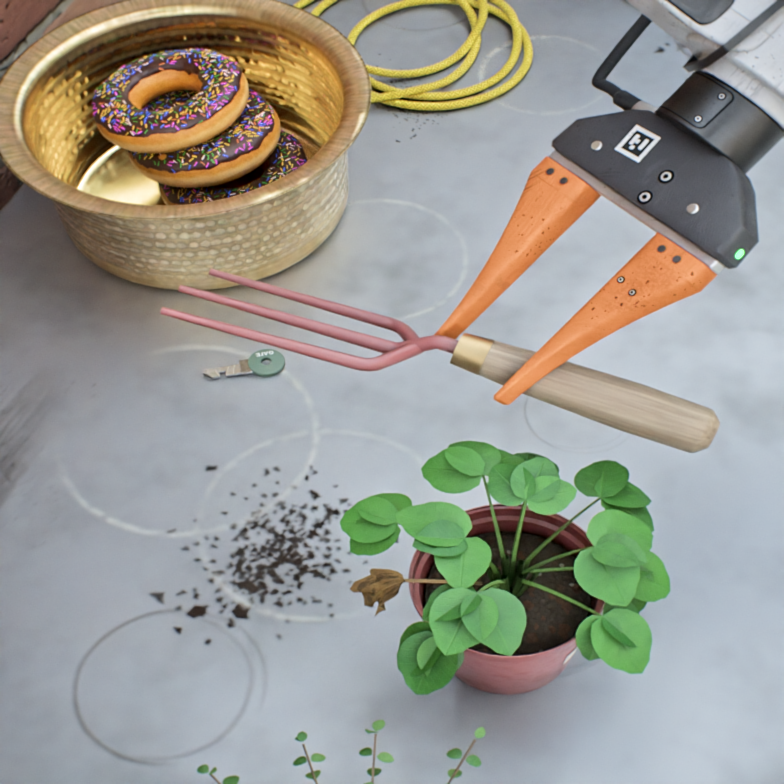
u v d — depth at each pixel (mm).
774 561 900
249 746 839
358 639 877
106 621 890
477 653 773
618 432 961
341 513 930
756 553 904
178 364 1006
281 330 1021
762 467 941
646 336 1008
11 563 916
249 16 1063
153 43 1085
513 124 1136
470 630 708
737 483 934
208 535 924
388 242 1067
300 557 912
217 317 1030
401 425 970
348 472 949
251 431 971
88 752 840
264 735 843
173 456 961
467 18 1212
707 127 742
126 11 1064
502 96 1155
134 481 950
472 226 1074
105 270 1059
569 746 833
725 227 732
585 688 854
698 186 746
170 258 1004
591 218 1075
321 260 1058
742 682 853
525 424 967
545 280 1040
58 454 965
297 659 871
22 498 945
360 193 1097
